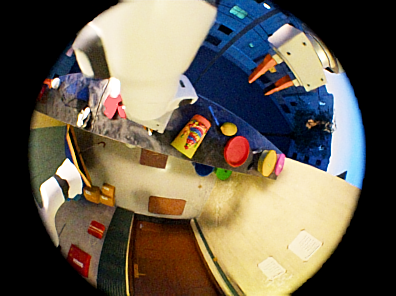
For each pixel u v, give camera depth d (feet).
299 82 0.233
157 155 3.850
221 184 4.703
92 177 2.904
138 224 3.893
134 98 0.270
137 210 4.081
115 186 3.465
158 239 3.526
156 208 4.387
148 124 0.629
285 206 1.688
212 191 5.199
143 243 2.887
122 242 1.967
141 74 0.168
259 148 1.596
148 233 3.637
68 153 1.109
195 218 5.283
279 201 1.931
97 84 0.572
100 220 2.243
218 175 3.886
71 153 1.151
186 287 1.155
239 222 2.920
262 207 2.379
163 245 3.258
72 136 1.744
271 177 2.092
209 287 1.209
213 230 3.948
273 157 1.630
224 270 1.962
